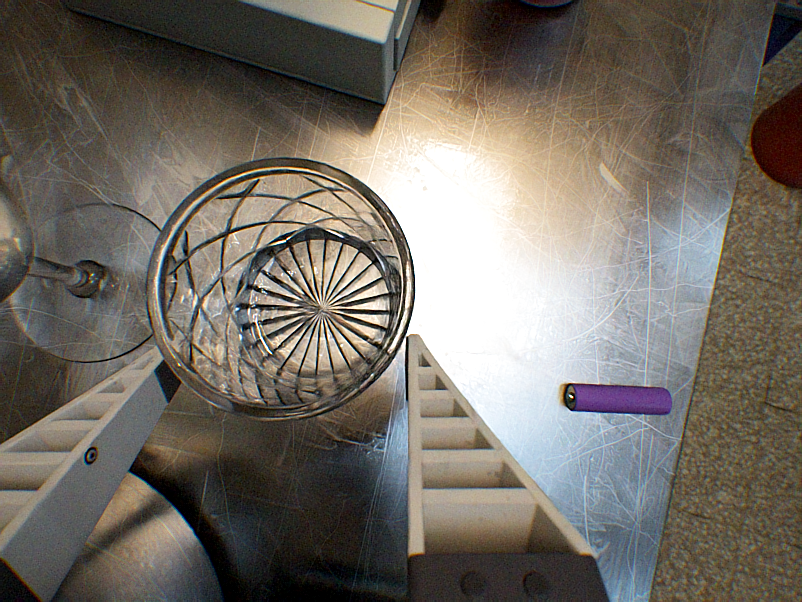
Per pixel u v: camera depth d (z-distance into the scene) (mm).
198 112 246
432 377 135
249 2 199
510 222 244
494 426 230
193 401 227
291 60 233
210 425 225
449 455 106
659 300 241
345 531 221
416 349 146
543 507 93
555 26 259
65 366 227
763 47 262
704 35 262
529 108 252
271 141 245
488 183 246
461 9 259
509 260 241
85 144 241
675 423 233
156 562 174
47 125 242
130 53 249
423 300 237
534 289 240
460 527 100
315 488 223
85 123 243
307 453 225
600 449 230
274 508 222
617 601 221
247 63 249
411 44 255
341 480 224
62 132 242
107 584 149
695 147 253
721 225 248
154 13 228
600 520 226
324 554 220
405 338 153
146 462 222
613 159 250
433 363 139
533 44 257
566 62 257
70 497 106
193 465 223
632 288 241
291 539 220
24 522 93
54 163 240
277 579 218
